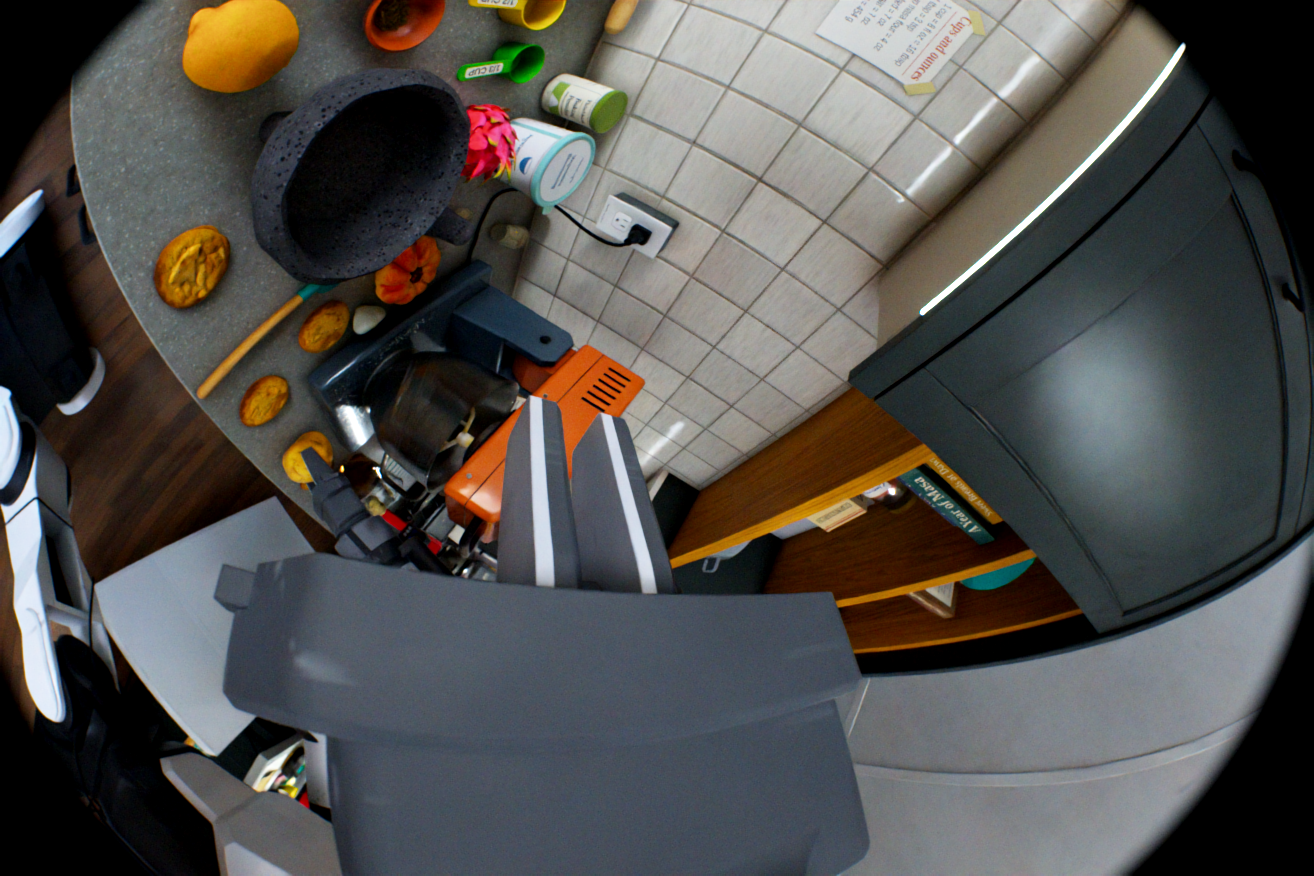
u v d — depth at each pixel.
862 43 0.285
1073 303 0.189
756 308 0.683
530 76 0.355
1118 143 0.087
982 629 0.650
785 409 0.822
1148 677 0.322
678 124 0.488
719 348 0.784
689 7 0.326
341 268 0.277
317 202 0.254
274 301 0.330
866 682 1.261
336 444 0.632
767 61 0.362
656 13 0.347
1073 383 0.232
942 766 0.709
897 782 0.785
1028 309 0.217
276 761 0.911
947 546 0.610
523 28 0.295
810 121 0.410
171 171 0.122
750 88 0.405
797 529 1.128
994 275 0.218
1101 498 0.273
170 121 0.087
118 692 0.133
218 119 0.127
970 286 0.235
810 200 0.501
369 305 0.495
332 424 0.542
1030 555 0.443
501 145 0.364
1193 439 0.160
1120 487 0.250
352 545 0.472
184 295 0.206
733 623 0.064
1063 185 0.167
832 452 0.624
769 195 0.523
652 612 0.059
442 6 0.177
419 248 0.476
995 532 0.513
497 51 0.302
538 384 0.706
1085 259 0.162
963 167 0.353
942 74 0.268
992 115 0.274
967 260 0.309
